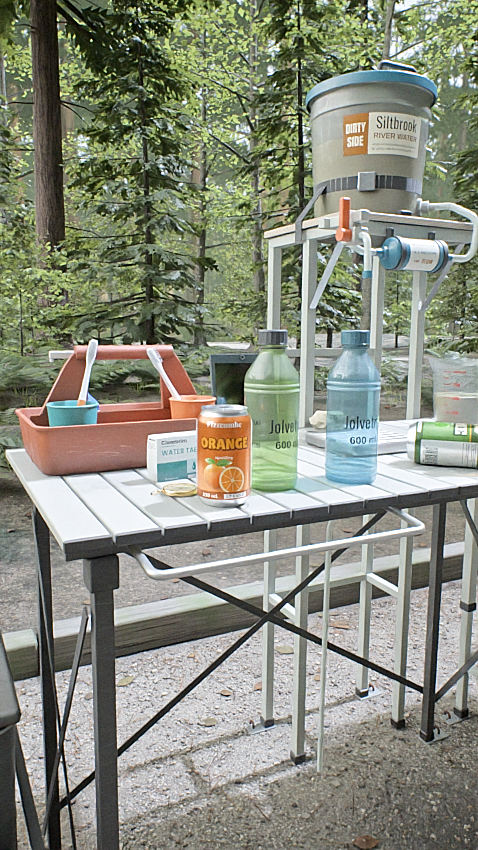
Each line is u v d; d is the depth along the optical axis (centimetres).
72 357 95.6
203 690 175.2
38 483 83.8
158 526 68.0
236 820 129.2
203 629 203.9
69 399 96.2
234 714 164.4
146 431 91.7
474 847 122.9
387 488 82.8
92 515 69.9
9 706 71.2
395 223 120.8
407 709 167.2
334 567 235.7
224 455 71.6
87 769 143.2
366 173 123.9
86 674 182.8
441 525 146.0
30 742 152.8
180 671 184.8
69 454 87.4
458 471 92.9
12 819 74.2
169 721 161.4
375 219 117.9
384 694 174.0
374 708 167.6
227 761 146.7
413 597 236.8
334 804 133.7
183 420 93.5
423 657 193.7
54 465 87.0
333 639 203.7
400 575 154.2
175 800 134.5
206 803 133.7
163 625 197.2
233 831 126.4
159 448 84.0
